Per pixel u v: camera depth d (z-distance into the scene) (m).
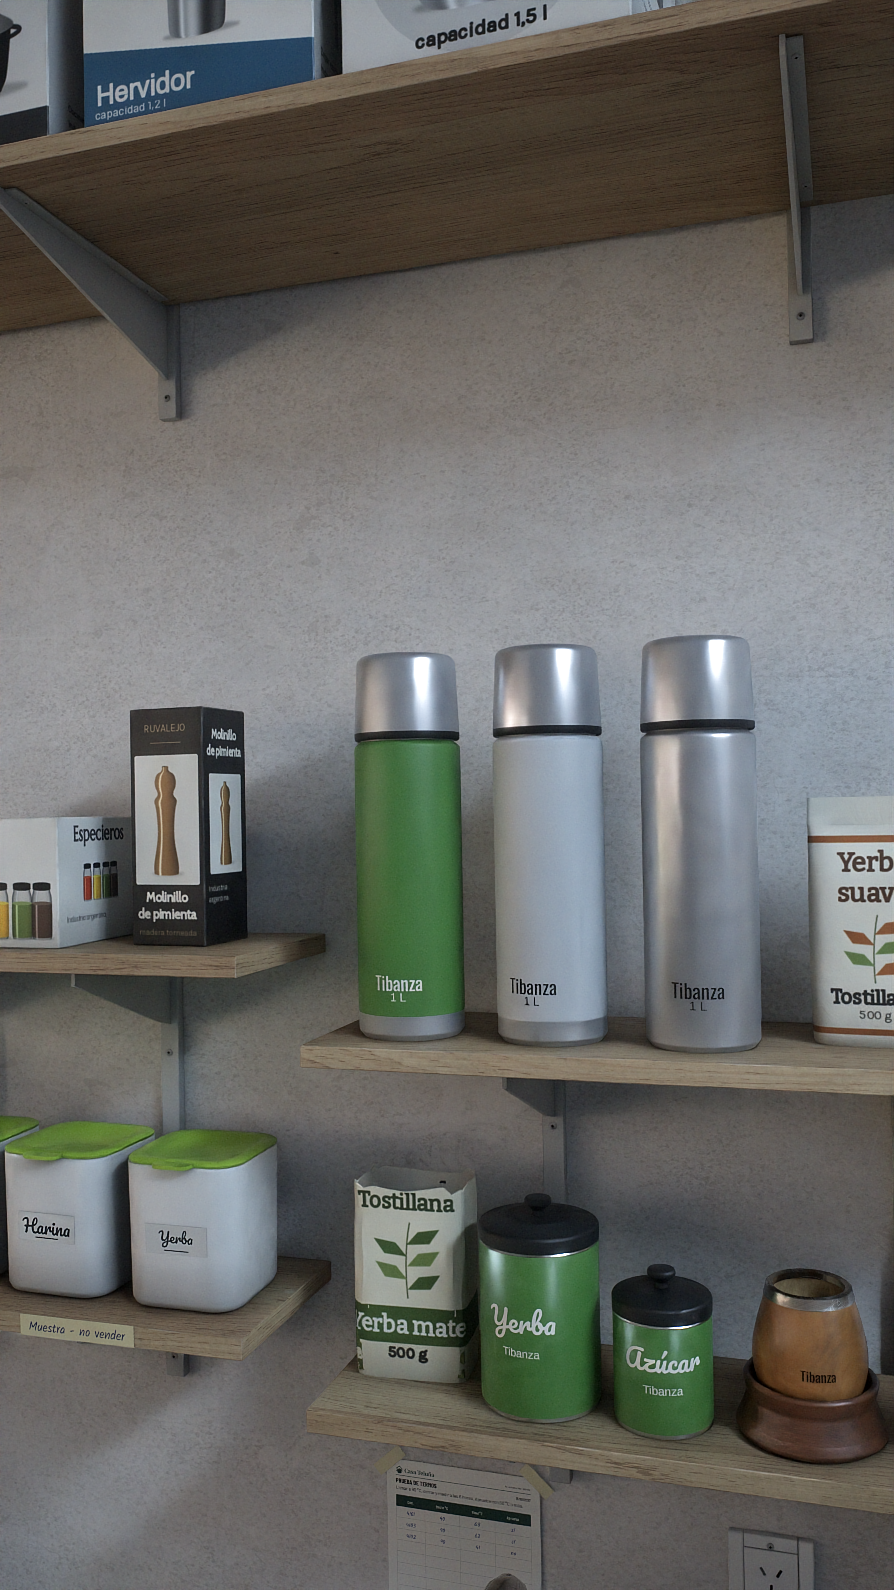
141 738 1.139
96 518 1.312
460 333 1.194
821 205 1.096
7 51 0.999
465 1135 1.188
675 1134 1.129
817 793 1.094
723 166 1.014
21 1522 1.332
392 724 1.031
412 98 0.909
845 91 0.909
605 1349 1.121
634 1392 0.967
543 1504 1.163
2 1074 1.343
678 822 0.961
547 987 0.990
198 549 1.276
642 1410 0.963
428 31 0.895
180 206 1.064
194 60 0.950
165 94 0.957
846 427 1.089
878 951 0.964
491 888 1.182
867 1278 1.079
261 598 1.255
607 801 1.149
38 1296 1.135
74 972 1.085
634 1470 0.937
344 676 1.228
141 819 1.138
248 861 1.257
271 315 1.254
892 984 0.960
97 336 1.313
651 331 1.140
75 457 1.320
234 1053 1.261
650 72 0.881
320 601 1.236
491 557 1.184
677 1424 0.957
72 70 1.020
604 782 1.150
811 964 0.991
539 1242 0.988
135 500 1.299
